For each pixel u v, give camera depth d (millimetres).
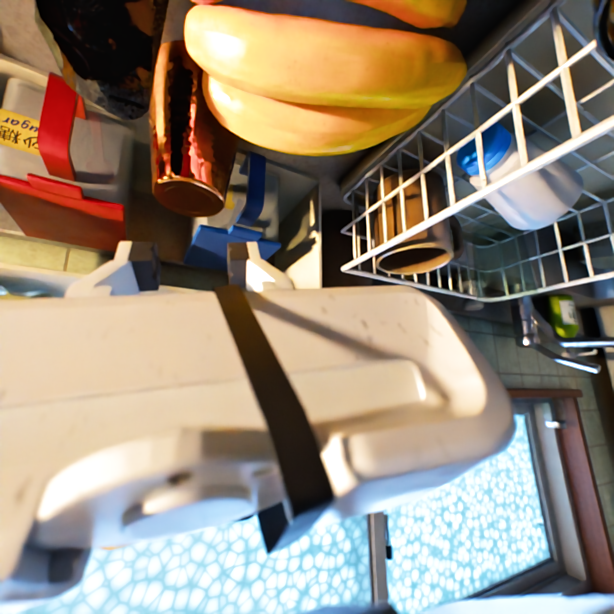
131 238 394
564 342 678
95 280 114
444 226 301
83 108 251
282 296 113
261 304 108
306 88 160
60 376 79
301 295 115
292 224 420
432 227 294
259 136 197
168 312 99
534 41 221
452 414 82
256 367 79
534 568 835
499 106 269
